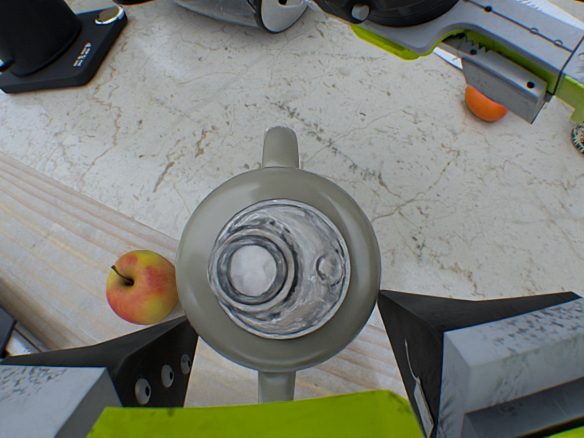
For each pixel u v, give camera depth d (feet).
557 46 0.325
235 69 1.310
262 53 1.336
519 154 1.088
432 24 0.405
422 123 1.155
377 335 0.912
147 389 0.240
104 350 0.251
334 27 1.375
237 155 1.152
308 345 0.304
